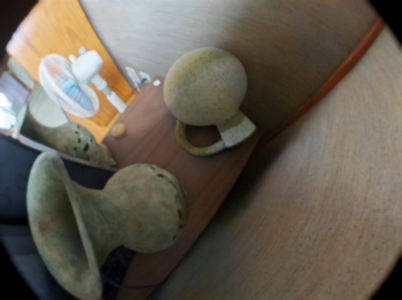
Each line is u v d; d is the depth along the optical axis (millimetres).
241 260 170
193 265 350
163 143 336
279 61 217
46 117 962
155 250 125
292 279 67
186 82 189
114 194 93
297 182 177
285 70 227
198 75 181
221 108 220
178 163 322
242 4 139
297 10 95
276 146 381
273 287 76
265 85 302
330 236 66
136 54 464
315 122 202
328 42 107
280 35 162
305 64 181
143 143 337
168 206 133
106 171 192
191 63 182
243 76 210
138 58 489
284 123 366
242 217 305
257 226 210
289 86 256
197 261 350
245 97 391
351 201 64
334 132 133
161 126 349
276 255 115
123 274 221
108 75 615
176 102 216
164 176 156
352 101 101
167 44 339
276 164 306
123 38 379
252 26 177
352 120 97
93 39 364
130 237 87
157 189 135
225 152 327
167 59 414
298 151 226
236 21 183
